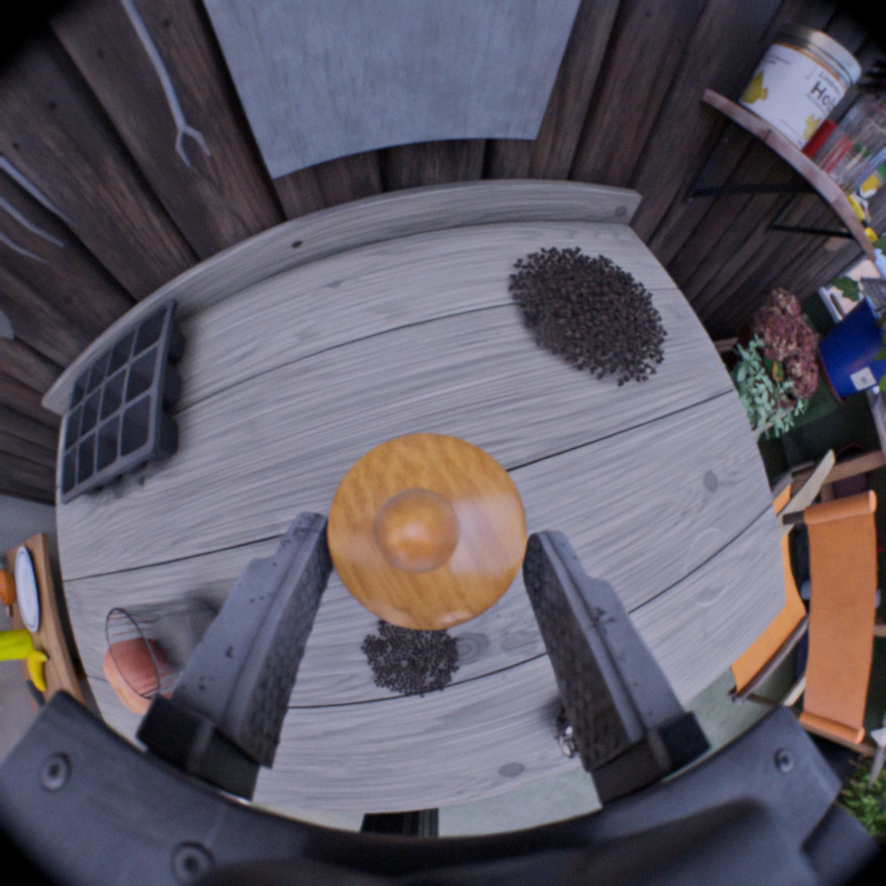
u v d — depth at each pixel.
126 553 0.200
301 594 0.063
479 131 0.176
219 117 0.100
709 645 0.197
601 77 0.131
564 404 0.253
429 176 0.248
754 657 0.486
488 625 0.208
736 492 0.237
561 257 0.286
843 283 0.332
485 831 0.627
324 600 0.208
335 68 0.086
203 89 0.066
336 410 0.246
